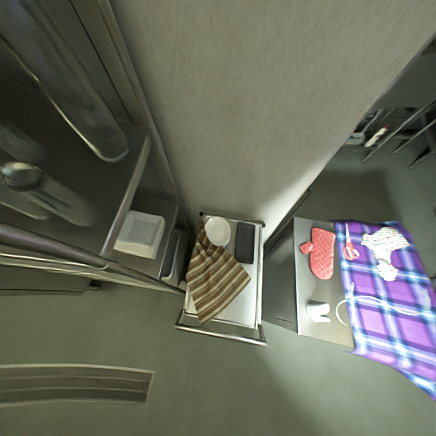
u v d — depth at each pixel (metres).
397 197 2.061
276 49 0.342
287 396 1.338
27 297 1.504
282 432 1.271
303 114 0.426
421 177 2.162
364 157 2.270
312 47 0.337
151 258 0.701
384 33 0.328
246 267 0.808
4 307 1.478
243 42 0.341
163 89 0.432
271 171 0.595
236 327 1.481
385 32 0.327
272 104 0.415
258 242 0.858
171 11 0.332
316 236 0.859
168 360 1.372
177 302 1.528
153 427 1.243
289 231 0.960
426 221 1.957
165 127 0.518
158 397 1.294
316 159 0.529
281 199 0.725
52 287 1.146
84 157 0.446
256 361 1.401
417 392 1.427
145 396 1.298
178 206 0.846
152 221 0.732
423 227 1.931
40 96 0.500
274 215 0.848
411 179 2.152
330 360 1.441
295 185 0.638
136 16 0.349
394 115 2.295
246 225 0.846
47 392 1.308
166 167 0.603
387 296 0.796
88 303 1.496
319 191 2.063
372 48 0.339
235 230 0.876
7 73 0.521
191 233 1.161
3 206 0.387
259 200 0.757
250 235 0.834
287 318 0.847
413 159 2.258
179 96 0.436
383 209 2.000
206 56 0.365
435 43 1.783
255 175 0.625
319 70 0.361
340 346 1.482
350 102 0.401
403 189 2.101
